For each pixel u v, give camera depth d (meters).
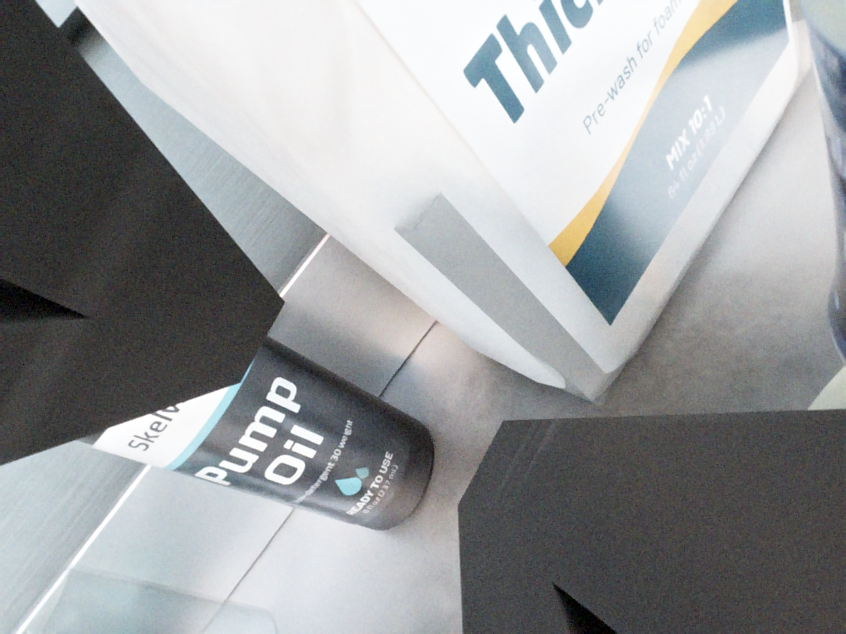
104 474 0.174
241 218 0.171
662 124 0.090
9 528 0.165
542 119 0.072
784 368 0.088
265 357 0.113
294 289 0.171
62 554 0.176
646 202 0.093
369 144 0.062
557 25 0.068
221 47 0.053
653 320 0.112
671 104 0.089
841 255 0.060
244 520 0.193
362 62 0.055
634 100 0.083
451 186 0.068
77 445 0.167
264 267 0.180
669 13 0.082
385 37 0.054
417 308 0.203
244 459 0.106
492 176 0.070
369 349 0.197
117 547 0.169
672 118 0.091
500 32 0.063
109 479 0.176
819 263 0.095
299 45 0.052
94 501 0.175
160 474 0.168
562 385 0.114
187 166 0.158
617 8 0.074
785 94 0.116
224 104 0.062
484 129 0.066
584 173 0.081
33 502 0.166
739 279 0.106
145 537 0.173
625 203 0.090
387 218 0.073
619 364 0.109
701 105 0.095
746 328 0.098
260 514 0.197
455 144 0.065
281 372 0.115
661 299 0.108
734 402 0.091
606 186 0.085
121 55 0.080
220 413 0.100
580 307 0.092
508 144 0.069
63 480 0.168
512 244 0.077
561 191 0.078
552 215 0.079
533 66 0.068
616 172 0.085
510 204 0.073
